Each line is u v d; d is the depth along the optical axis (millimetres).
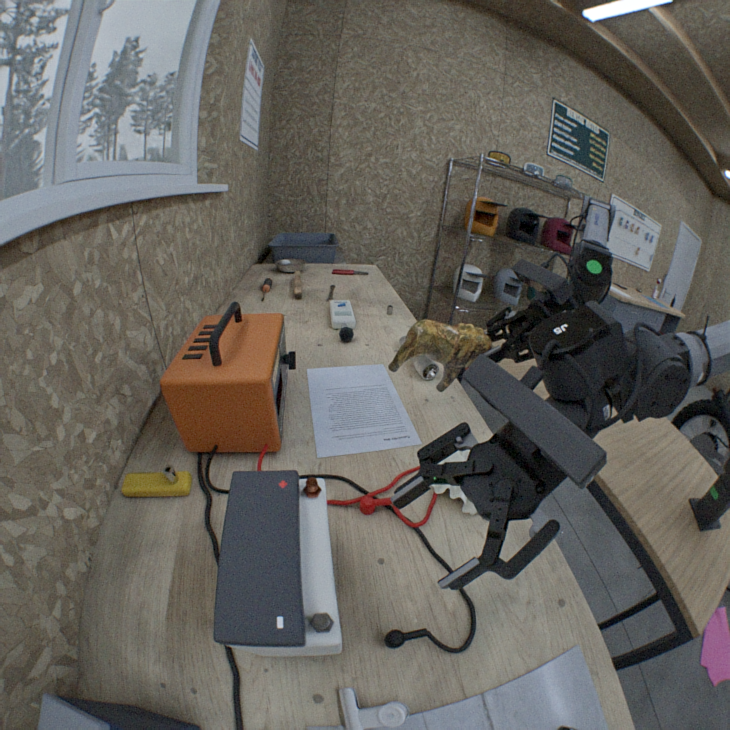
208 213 732
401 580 295
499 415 1958
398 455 463
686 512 297
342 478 410
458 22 1062
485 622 248
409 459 457
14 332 150
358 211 1861
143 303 445
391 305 939
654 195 1962
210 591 250
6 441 129
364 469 434
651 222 2138
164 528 300
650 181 1865
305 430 490
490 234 1727
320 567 194
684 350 165
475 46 1199
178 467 386
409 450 474
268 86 1155
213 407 362
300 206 1772
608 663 161
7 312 135
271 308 915
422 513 376
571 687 150
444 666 207
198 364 365
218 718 122
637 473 389
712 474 356
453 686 186
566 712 120
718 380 2505
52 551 157
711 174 1484
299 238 1830
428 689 185
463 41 1174
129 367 405
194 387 340
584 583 942
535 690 162
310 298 1013
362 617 255
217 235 837
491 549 191
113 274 342
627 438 468
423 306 2367
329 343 750
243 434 398
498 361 420
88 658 106
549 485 199
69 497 221
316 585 181
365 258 2063
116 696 85
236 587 158
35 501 156
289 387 584
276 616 147
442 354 429
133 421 409
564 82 1336
